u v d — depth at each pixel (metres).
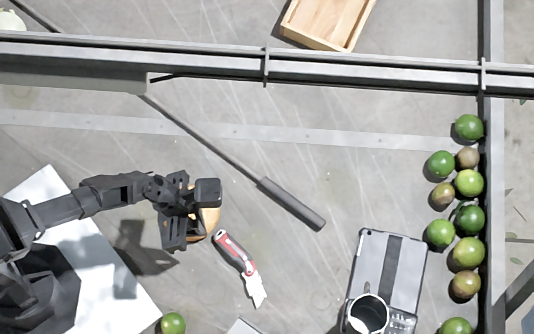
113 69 1.608
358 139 2.766
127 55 1.587
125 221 2.683
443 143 2.775
